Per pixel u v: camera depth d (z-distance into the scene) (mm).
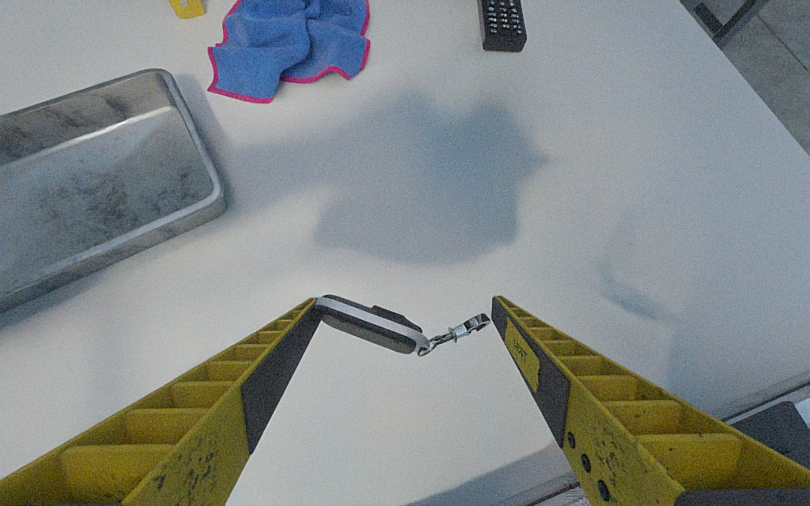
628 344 293
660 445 69
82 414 247
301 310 152
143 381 258
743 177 367
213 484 79
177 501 66
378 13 419
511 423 265
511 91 388
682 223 341
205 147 288
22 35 368
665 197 350
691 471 71
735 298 315
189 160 324
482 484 249
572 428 92
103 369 259
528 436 262
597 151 366
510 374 278
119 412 79
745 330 305
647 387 90
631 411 81
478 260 311
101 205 302
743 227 344
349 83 376
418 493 244
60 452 67
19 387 251
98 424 74
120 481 68
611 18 445
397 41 404
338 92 370
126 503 55
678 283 317
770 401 268
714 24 1371
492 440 260
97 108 312
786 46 1559
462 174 343
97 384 255
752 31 1580
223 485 83
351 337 279
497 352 283
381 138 352
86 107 307
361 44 370
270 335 127
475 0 440
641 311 305
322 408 259
